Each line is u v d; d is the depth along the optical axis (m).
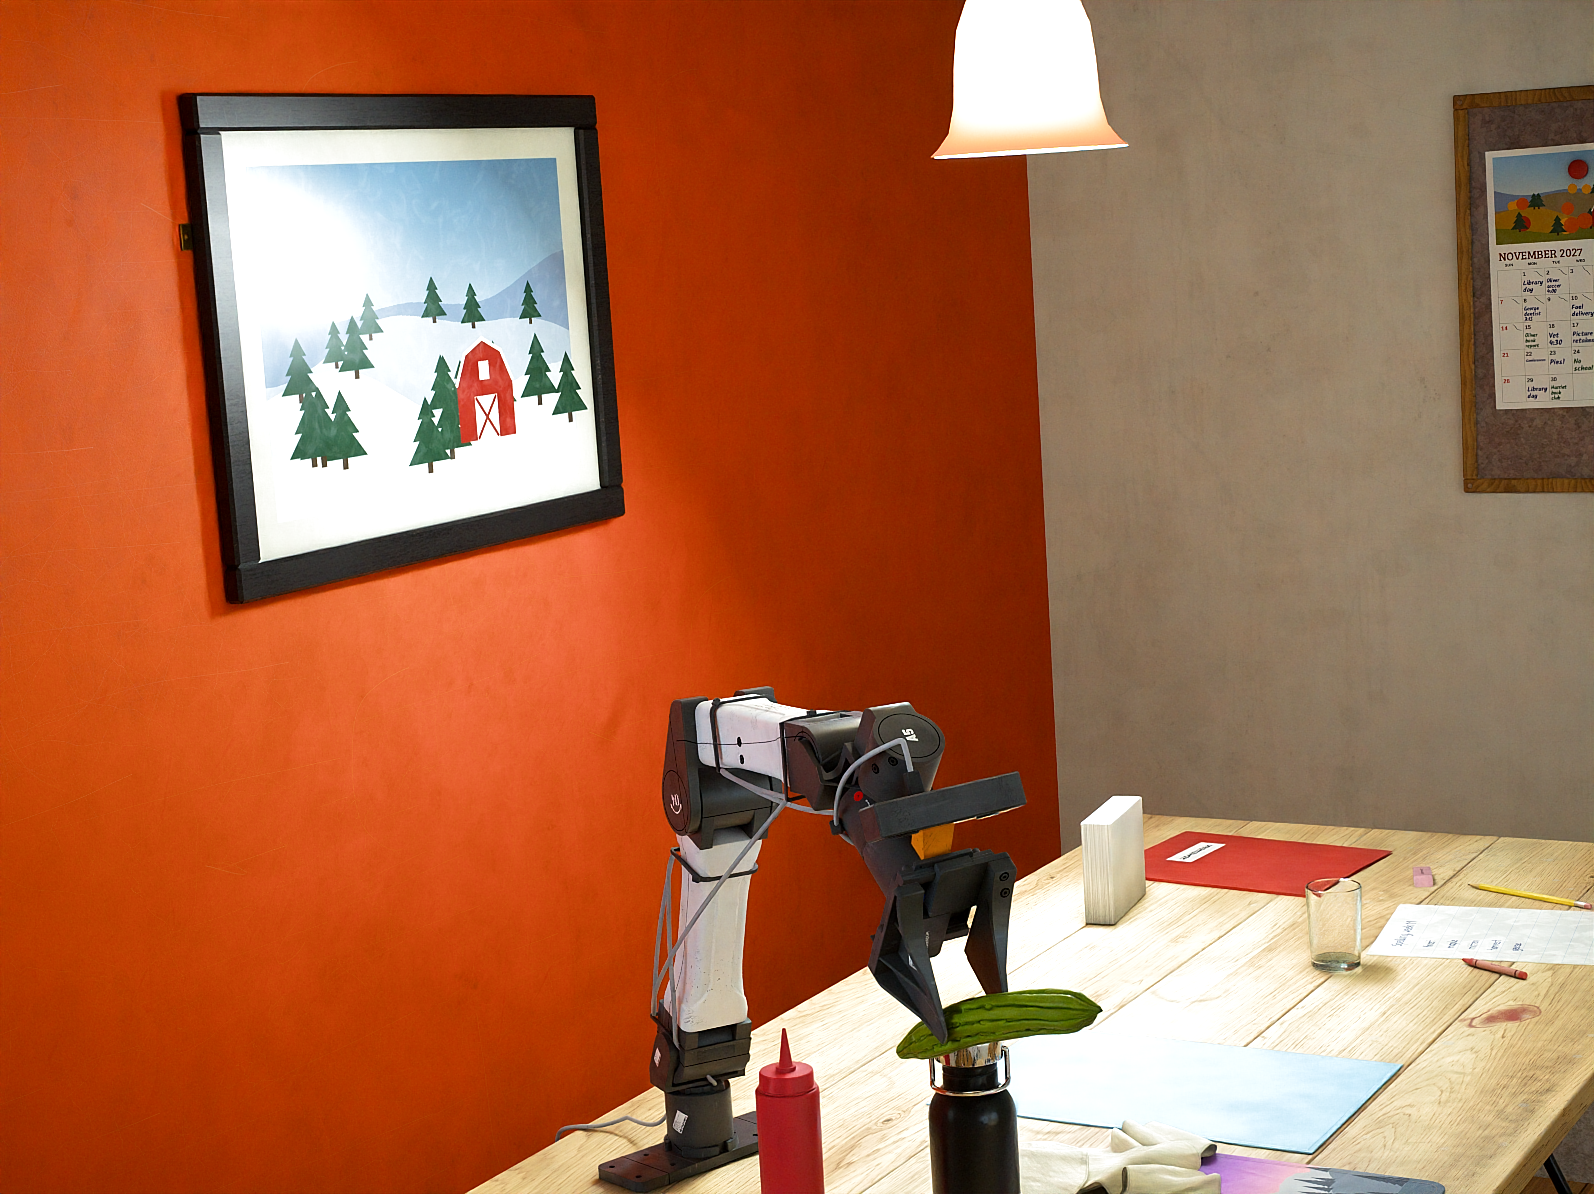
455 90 3.224
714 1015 2.452
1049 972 3.054
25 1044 2.662
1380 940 3.093
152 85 2.787
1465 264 4.214
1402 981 2.936
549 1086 3.429
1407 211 4.263
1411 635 4.369
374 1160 3.131
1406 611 4.367
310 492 2.994
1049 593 4.684
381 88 3.105
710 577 3.737
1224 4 4.361
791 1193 2.212
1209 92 4.397
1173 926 3.210
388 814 3.141
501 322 3.291
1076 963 3.082
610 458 3.478
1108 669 4.650
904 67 4.196
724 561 3.767
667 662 3.647
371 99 3.053
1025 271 4.582
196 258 2.839
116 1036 2.769
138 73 2.770
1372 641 4.404
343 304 3.036
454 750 3.247
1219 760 4.573
